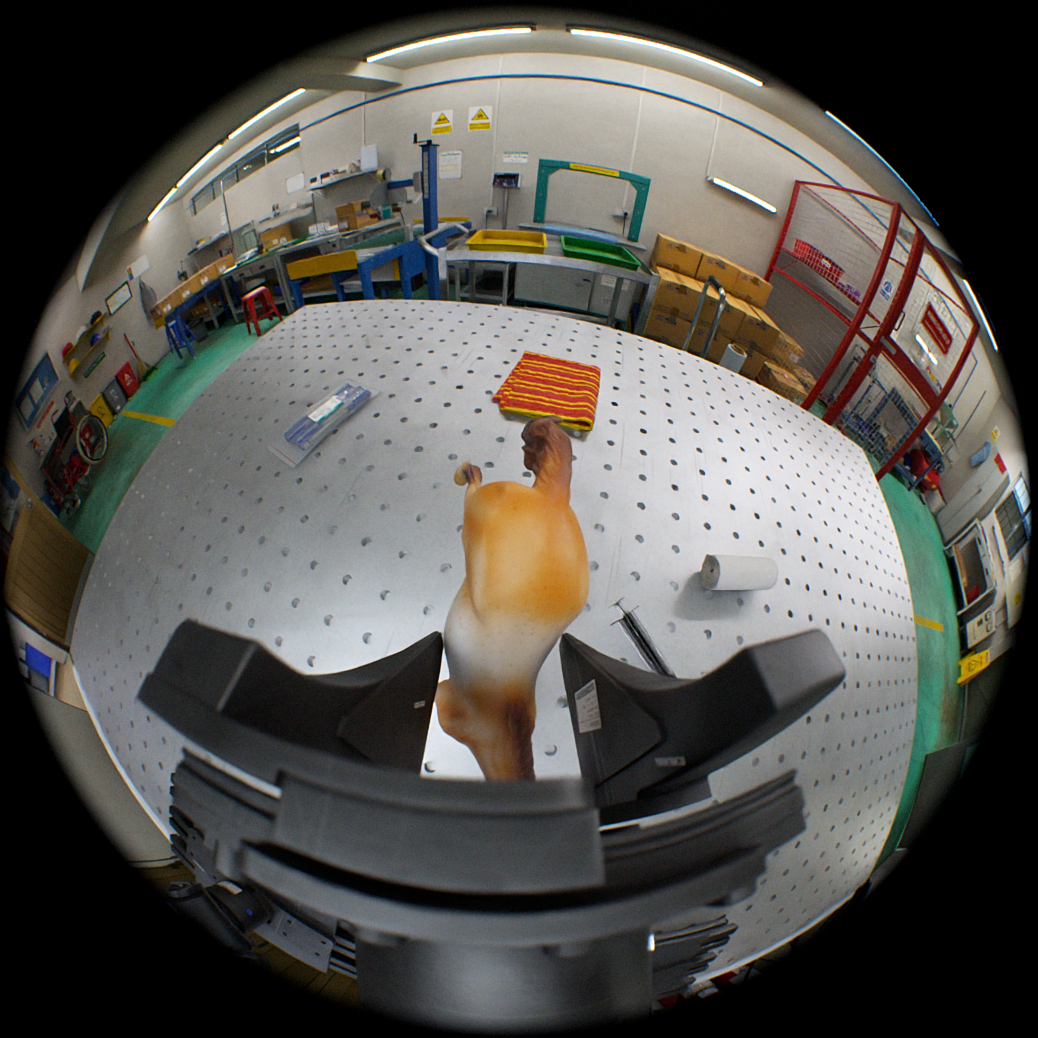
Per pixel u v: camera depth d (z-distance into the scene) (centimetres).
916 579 116.0
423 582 33.5
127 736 13.4
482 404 48.8
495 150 137.7
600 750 7.8
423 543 35.9
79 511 100.3
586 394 48.3
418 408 47.8
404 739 8.0
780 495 43.8
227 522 35.2
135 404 182.3
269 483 39.1
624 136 104.7
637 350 63.0
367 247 143.8
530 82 68.9
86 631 18.1
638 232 157.8
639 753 5.5
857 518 43.4
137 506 34.7
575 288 193.3
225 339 230.1
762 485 44.5
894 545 40.7
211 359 206.3
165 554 31.0
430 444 43.8
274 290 227.3
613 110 83.5
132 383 188.2
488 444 44.3
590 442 45.7
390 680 7.4
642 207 139.4
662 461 44.9
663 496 41.5
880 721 20.7
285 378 53.3
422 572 34.1
